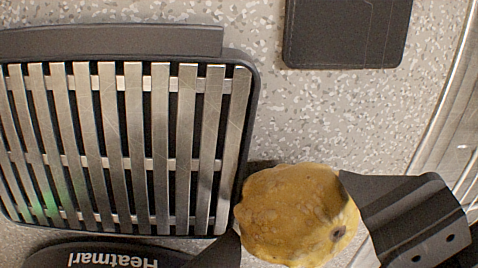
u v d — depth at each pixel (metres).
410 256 0.073
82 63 0.132
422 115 0.198
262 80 0.170
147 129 0.175
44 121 0.146
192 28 0.130
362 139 0.203
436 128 0.202
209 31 0.131
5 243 0.229
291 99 0.179
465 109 0.199
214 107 0.154
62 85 0.136
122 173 0.170
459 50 0.168
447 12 0.155
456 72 0.176
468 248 0.072
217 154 0.191
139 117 0.152
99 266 0.191
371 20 0.152
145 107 0.167
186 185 0.180
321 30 0.151
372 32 0.156
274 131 0.190
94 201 0.202
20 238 0.226
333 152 0.206
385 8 0.148
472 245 0.071
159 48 0.133
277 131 0.190
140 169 0.170
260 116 0.183
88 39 0.125
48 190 0.172
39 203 0.178
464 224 0.067
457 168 0.249
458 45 0.168
